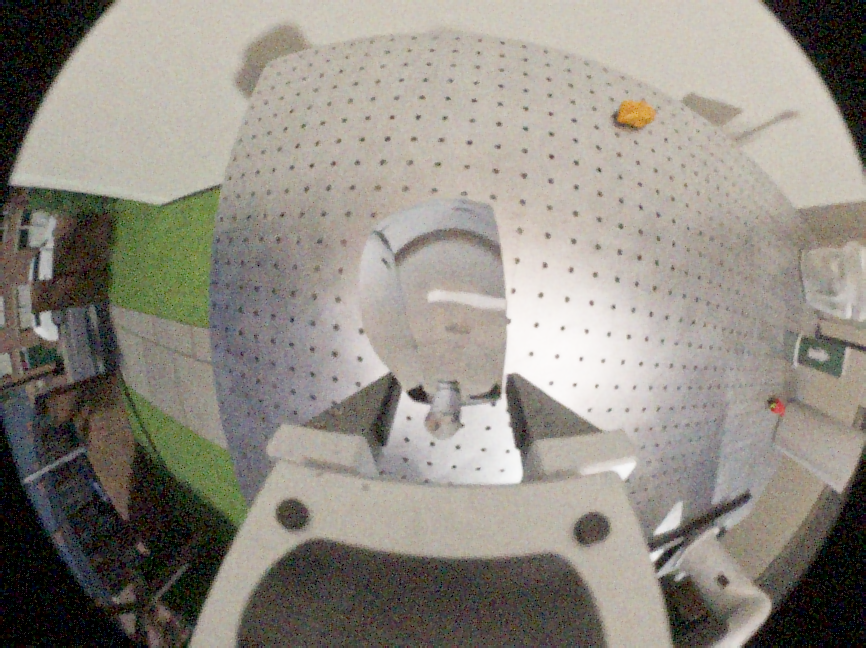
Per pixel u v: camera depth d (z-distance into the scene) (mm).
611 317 206
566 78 178
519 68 182
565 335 211
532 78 182
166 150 477
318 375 233
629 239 196
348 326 224
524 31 257
